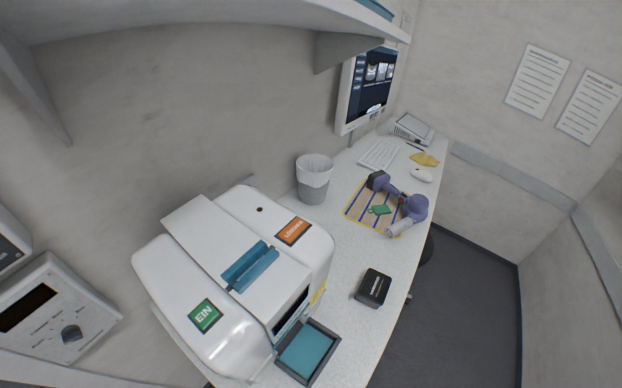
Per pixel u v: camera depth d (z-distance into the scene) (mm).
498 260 1678
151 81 245
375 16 241
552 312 901
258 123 491
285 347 357
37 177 155
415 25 1150
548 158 1057
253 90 427
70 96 159
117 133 235
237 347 173
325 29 409
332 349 350
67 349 203
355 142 1132
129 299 347
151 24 189
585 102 740
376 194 790
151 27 202
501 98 1090
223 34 300
